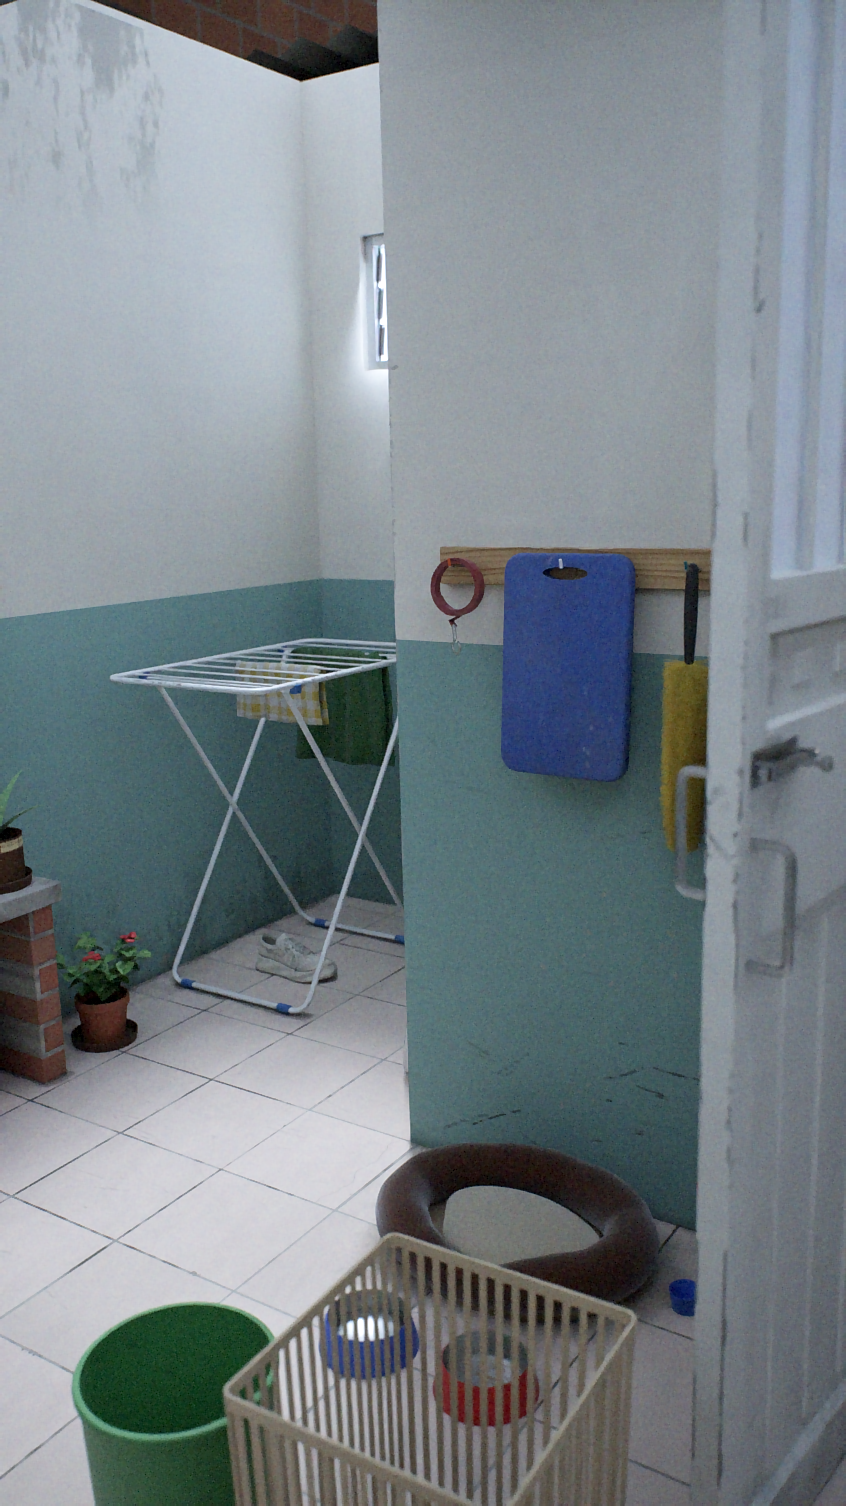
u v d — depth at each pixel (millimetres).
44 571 3265
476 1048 2624
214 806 3894
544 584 2262
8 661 3197
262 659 4018
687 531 2167
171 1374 1740
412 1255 2236
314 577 4200
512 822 2472
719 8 1979
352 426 4048
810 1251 1682
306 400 4079
